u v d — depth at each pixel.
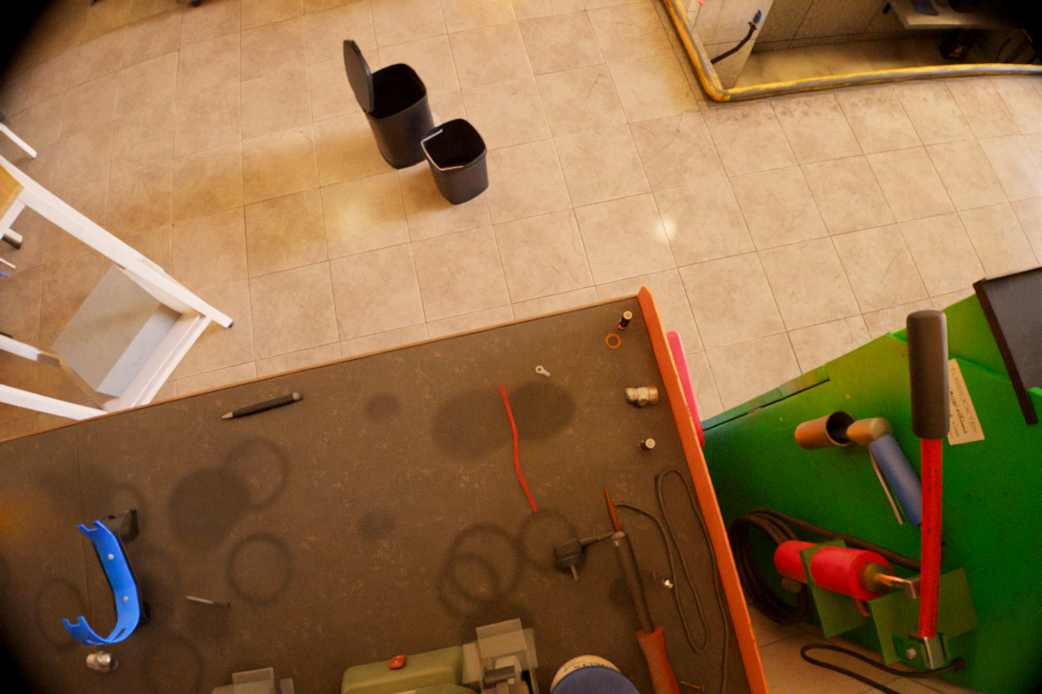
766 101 1.915
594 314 0.787
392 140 1.692
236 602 0.683
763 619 1.063
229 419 0.748
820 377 0.751
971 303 0.472
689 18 2.416
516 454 0.729
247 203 1.811
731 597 0.665
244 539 0.705
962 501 0.515
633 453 0.734
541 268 1.739
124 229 1.793
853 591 0.555
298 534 0.707
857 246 1.757
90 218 1.809
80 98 1.966
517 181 1.824
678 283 1.723
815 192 1.812
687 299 1.710
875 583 0.541
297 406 0.753
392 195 1.812
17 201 0.876
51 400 1.200
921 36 3.224
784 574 0.731
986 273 1.734
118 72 1.996
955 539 0.533
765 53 3.171
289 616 0.679
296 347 1.673
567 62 1.959
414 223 1.784
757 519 0.936
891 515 0.643
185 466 0.731
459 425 0.745
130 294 1.457
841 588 0.579
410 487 0.723
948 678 0.563
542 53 1.971
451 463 0.731
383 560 0.699
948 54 3.149
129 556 0.697
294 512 0.715
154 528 0.707
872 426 0.584
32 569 0.688
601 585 0.690
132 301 1.451
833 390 0.724
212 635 0.671
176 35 2.038
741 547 1.092
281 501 0.719
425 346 0.775
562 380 0.761
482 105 1.908
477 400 0.754
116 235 1.787
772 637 0.945
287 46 2.000
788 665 0.801
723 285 1.720
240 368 1.656
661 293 1.715
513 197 1.807
